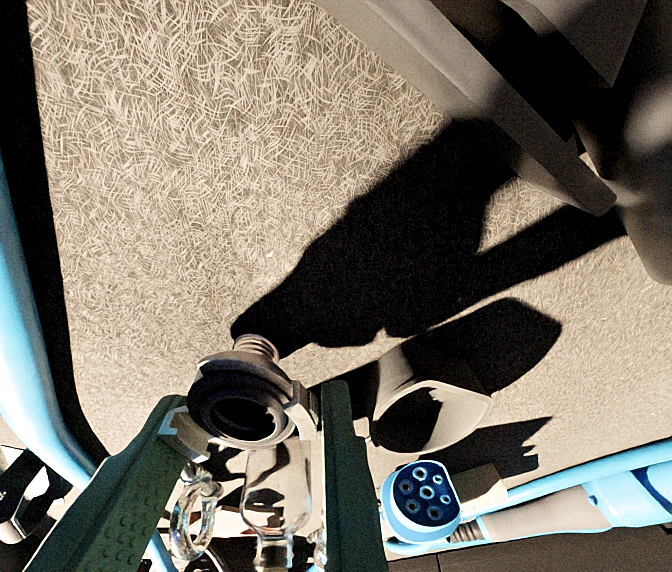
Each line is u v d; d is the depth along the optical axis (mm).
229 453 184
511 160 56
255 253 80
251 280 86
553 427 185
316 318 100
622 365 135
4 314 76
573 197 52
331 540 52
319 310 97
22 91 52
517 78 55
